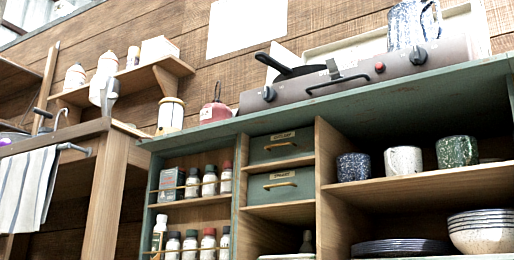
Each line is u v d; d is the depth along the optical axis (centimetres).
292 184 119.0
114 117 242.2
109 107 197.9
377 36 162.5
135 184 209.9
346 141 132.9
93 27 282.2
